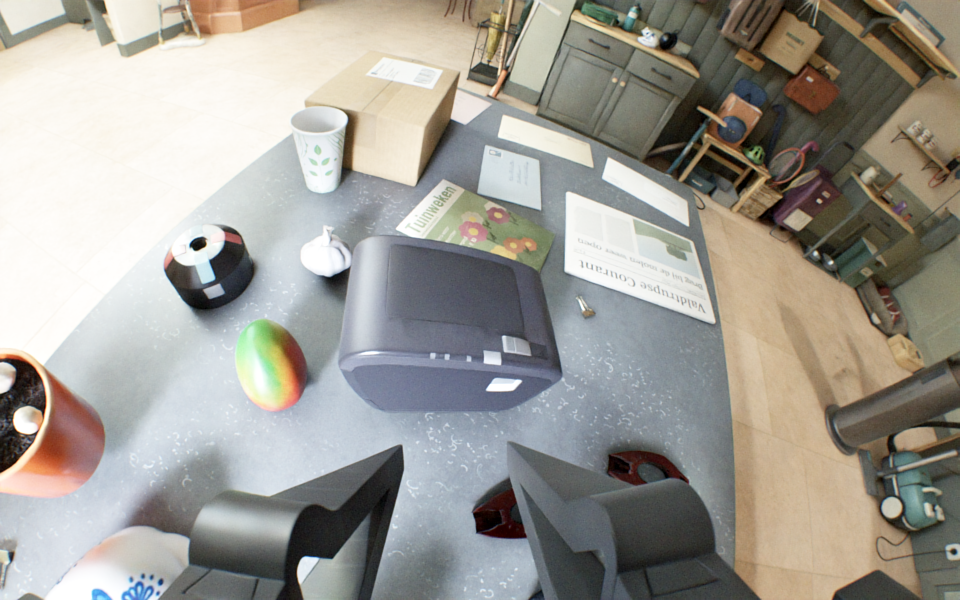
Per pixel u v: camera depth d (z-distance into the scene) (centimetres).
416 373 26.3
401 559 27.2
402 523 29.1
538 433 37.0
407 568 26.9
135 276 35.6
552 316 46.7
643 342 47.7
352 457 31.5
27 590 15.8
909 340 216.6
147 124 163.5
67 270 104.5
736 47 190.2
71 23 242.0
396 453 11.2
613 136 240.6
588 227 58.5
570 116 240.7
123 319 32.4
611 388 42.2
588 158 74.5
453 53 306.1
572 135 80.1
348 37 286.1
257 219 45.0
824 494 122.0
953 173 165.0
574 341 45.1
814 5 147.0
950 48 117.9
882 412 119.9
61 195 122.4
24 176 122.2
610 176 72.3
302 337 37.2
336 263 39.9
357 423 33.4
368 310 25.4
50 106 157.0
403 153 50.7
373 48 278.0
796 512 114.6
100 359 29.2
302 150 43.7
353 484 8.1
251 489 27.4
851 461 136.5
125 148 148.9
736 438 131.1
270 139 174.8
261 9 266.7
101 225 119.9
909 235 216.6
